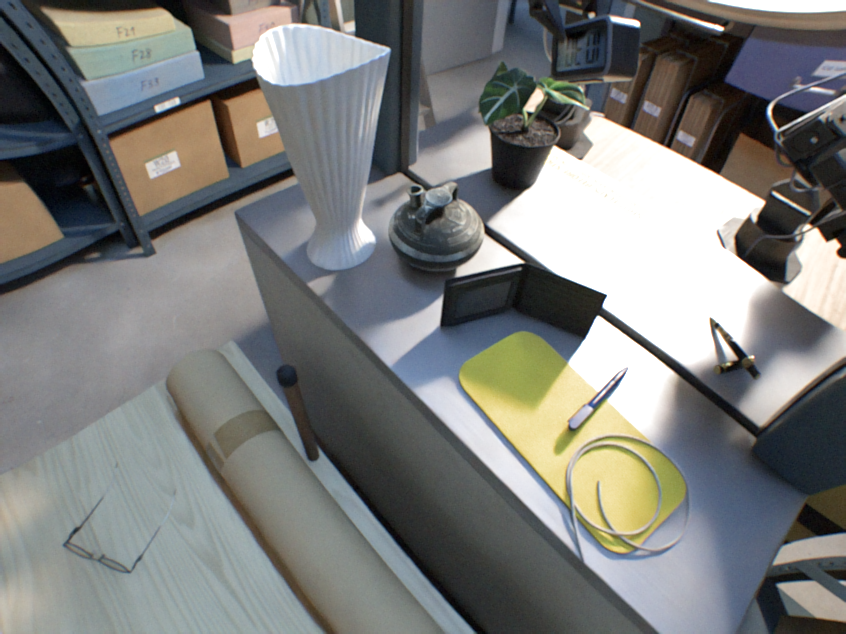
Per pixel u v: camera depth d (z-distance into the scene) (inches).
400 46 27.39
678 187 47.16
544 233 30.83
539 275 24.19
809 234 44.32
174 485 30.46
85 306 64.90
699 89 74.75
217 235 74.91
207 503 29.93
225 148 78.17
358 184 24.31
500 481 20.72
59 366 58.53
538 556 21.77
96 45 52.50
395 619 22.82
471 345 25.03
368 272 27.91
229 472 27.67
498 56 122.03
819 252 42.65
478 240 26.77
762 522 19.71
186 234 74.77
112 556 27.23
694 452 21.83
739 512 19.99
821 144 22.23
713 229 43.37
